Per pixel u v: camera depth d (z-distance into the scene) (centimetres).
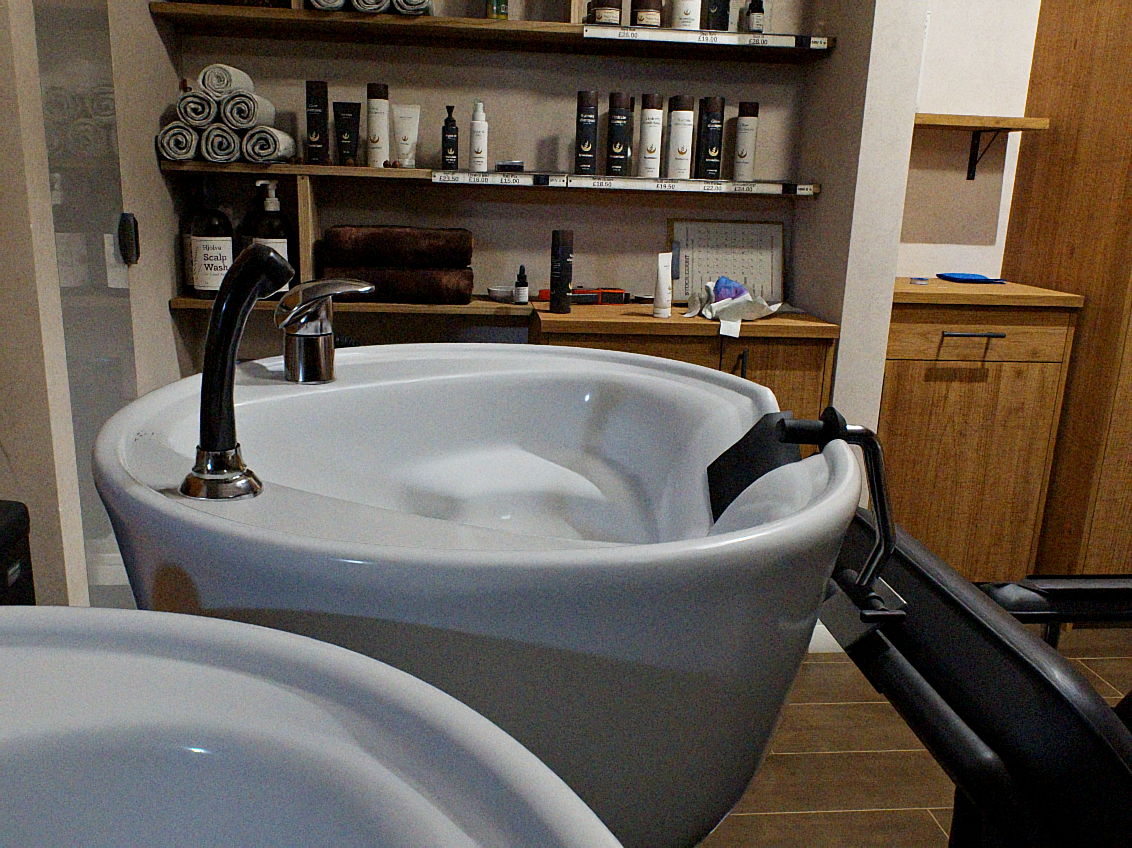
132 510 56.1
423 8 215.1
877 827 177.3
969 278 275.2
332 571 49.2
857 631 86.2
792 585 57.3
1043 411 259.6
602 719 54.1
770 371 225.6
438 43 236.7
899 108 212.9
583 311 232.3
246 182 242.6
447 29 222.5
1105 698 226.2
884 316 224.7
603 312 231.8
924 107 278.7
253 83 236.9
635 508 96.6
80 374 176.9
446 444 103.2
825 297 234.1
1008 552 269.5
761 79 248.2
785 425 83.1
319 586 49.8
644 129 230.3
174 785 36.2
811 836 174.2
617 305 246.2
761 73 247.8
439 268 235.0
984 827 115.2
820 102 238.6
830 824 177.7
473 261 252.9
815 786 188.9
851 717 214.2
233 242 245.9
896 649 84.5
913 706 77.2
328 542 50.0
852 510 61.7
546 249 253.9
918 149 281.6
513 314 236.9
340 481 95.9
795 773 192.9
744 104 240.5
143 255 210.6
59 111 166.7
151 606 60.5
